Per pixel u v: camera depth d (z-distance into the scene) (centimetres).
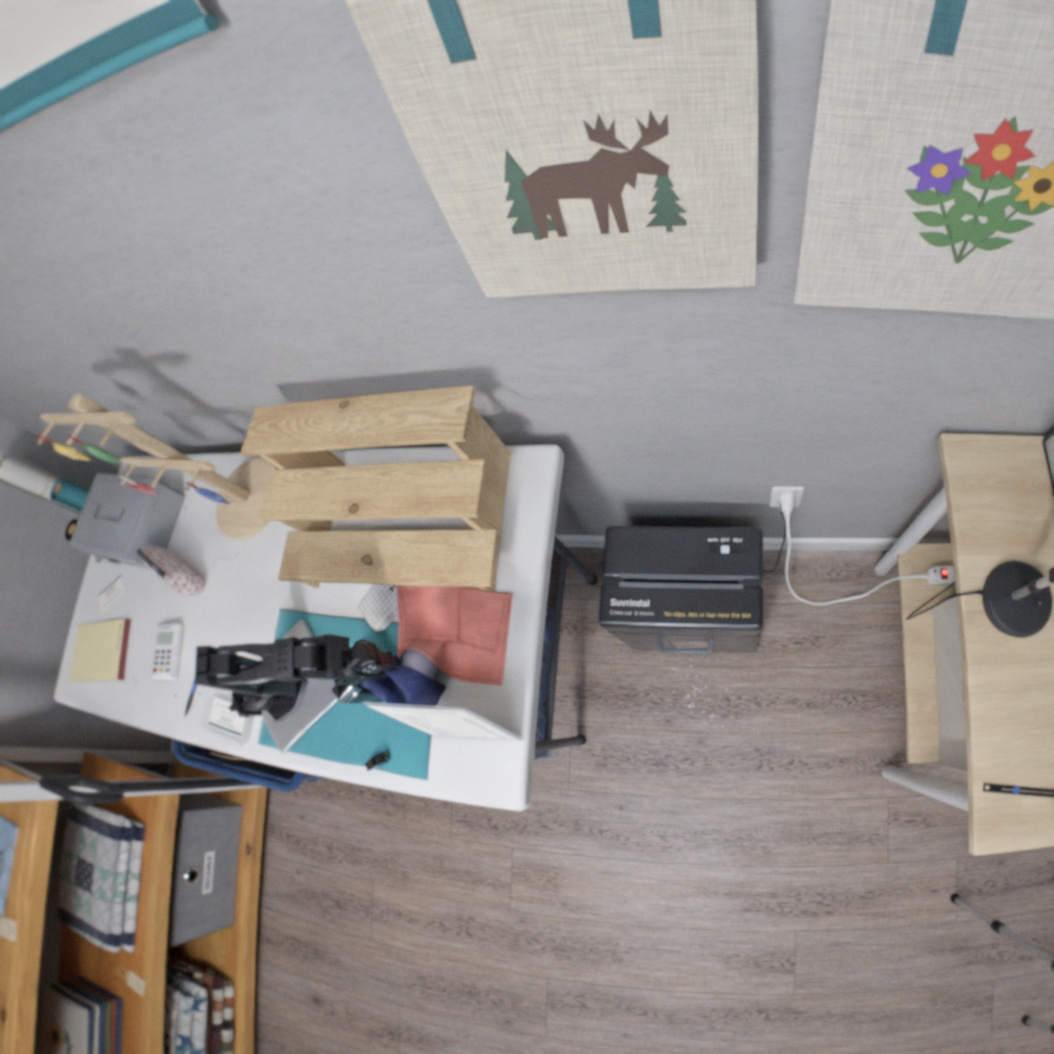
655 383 86.9
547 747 116.6
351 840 137.8
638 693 152.3
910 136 37.0
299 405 78.1
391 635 86.6
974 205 42.1
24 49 26.5
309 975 121.6
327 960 123.7
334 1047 113.3
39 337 66.1
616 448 108.4
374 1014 118.0
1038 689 78.4
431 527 93.6
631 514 143.4
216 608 89.6
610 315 71.6
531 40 33.3
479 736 77.5
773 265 62.4
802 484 122.3
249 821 130.5
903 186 41.4
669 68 35.6
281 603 89.5
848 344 75.8
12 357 70.3
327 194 50.2
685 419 97.3
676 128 40.4
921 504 131.4
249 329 70.7
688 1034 116.7
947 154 38.0
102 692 83.6
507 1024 118.1
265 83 37.3
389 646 85.8
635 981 122.8
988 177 39.4
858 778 140.6
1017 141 35.9
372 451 100.0
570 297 68.2
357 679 71.0
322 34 34.3
